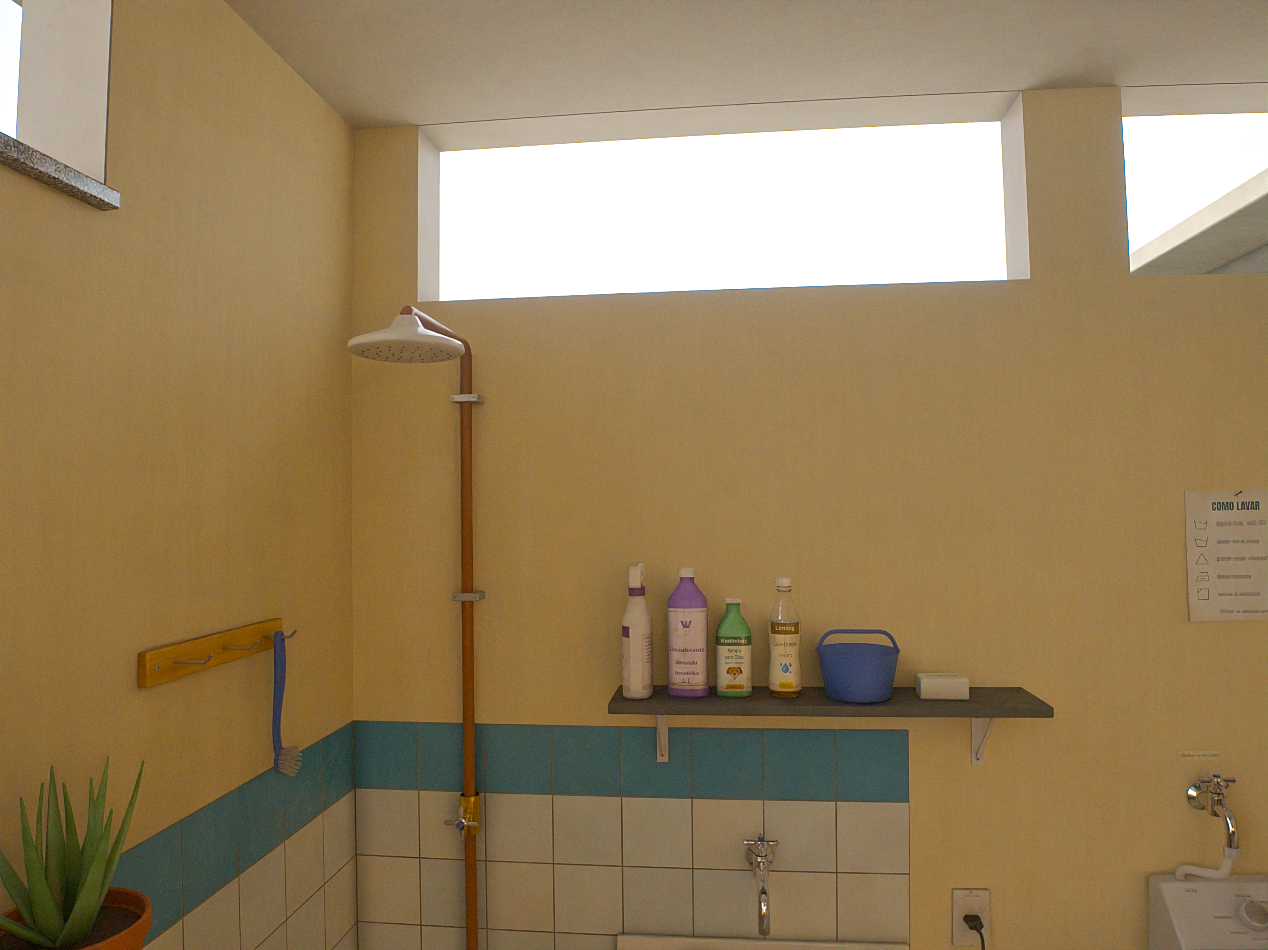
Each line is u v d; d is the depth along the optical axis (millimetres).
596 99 1728
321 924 1631
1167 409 1642
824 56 1564
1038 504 1664
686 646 1612
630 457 1756
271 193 1502
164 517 1202
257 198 1456
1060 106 1681
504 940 1753
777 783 1701
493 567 1781
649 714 1566
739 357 1738
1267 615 1605
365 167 1841
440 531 1796
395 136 1835
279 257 1530
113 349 1102
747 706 1546
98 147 1091
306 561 1617
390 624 1802
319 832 1636
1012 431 1673
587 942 1734
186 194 1258
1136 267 3804
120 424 1115
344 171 1798
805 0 1384
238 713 1377
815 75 1635
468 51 1532
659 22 1447
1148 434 1644
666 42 1512
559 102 1738
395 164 1833
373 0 1365
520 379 1787
